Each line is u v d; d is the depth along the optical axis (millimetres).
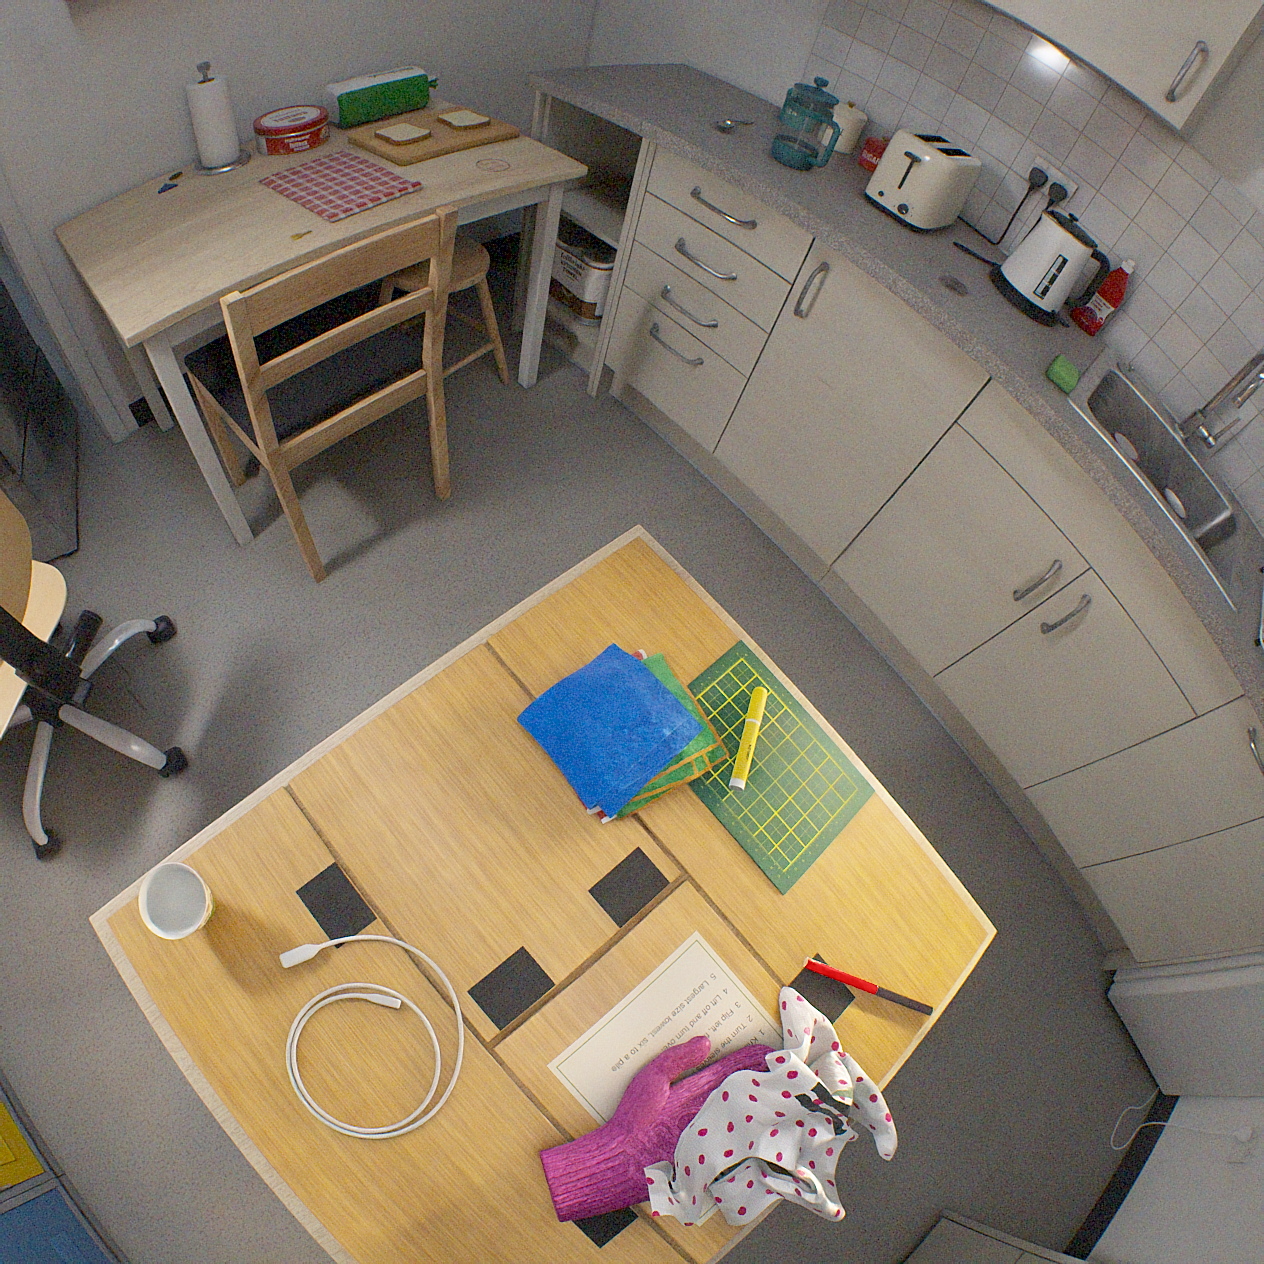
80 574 1516
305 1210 497
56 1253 774
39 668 840
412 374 1295
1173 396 922
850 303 1051
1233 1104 922
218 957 563
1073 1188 1146
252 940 573
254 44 944
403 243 915
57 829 1284
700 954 610
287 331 1277
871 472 1278
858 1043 587
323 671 1488
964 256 1000
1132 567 872
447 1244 487
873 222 977
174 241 991
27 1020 1120
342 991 566
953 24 709
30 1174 889
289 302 866
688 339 1448
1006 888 1455
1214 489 884
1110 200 757
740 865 646
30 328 1871
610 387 1887
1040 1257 772
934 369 1001
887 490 1272
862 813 678
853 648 1659
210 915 573
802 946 620
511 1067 557
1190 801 952
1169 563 773
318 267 848
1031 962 1387
